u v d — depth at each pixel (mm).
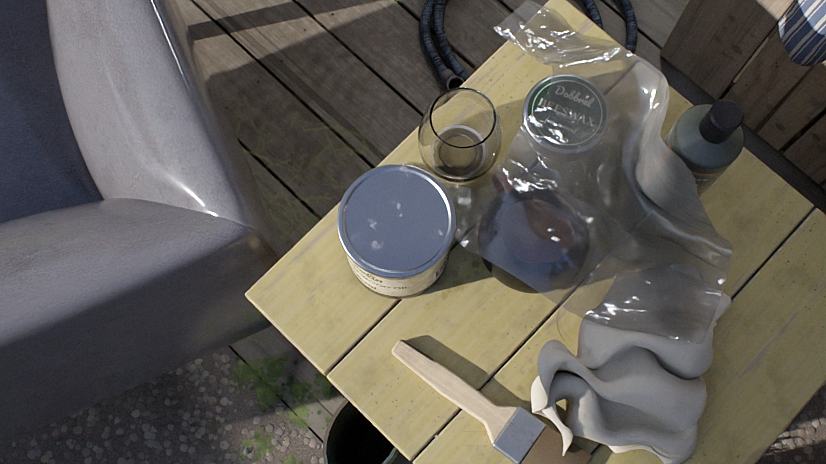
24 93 1293
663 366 935
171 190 1036
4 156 1267
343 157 1788
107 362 1158
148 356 1215
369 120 1807
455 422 965
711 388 970
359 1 1875
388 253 897
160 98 1045
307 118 1810
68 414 1348
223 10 1875
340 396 1669
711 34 1618
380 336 990
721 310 941
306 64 1840
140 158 1056
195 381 1680
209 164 1019
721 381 972
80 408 1344
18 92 1292
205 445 1650
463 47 1845
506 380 976
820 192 1753
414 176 917
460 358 983
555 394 932
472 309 996
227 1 1880
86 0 1100
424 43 1829
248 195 1039
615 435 922
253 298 1004
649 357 921
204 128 1031
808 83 1520
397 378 978
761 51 1550
